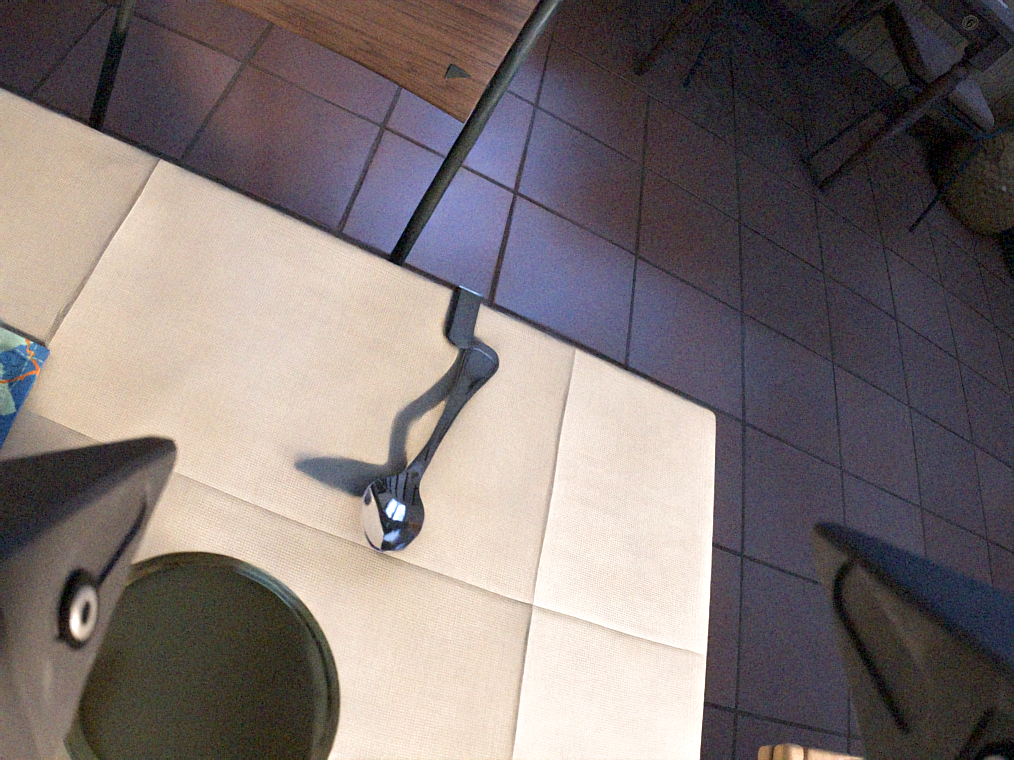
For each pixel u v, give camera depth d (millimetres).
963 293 2513
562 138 1796
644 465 448
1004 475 2129
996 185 2584
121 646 158
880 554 91
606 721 364
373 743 309
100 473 78
